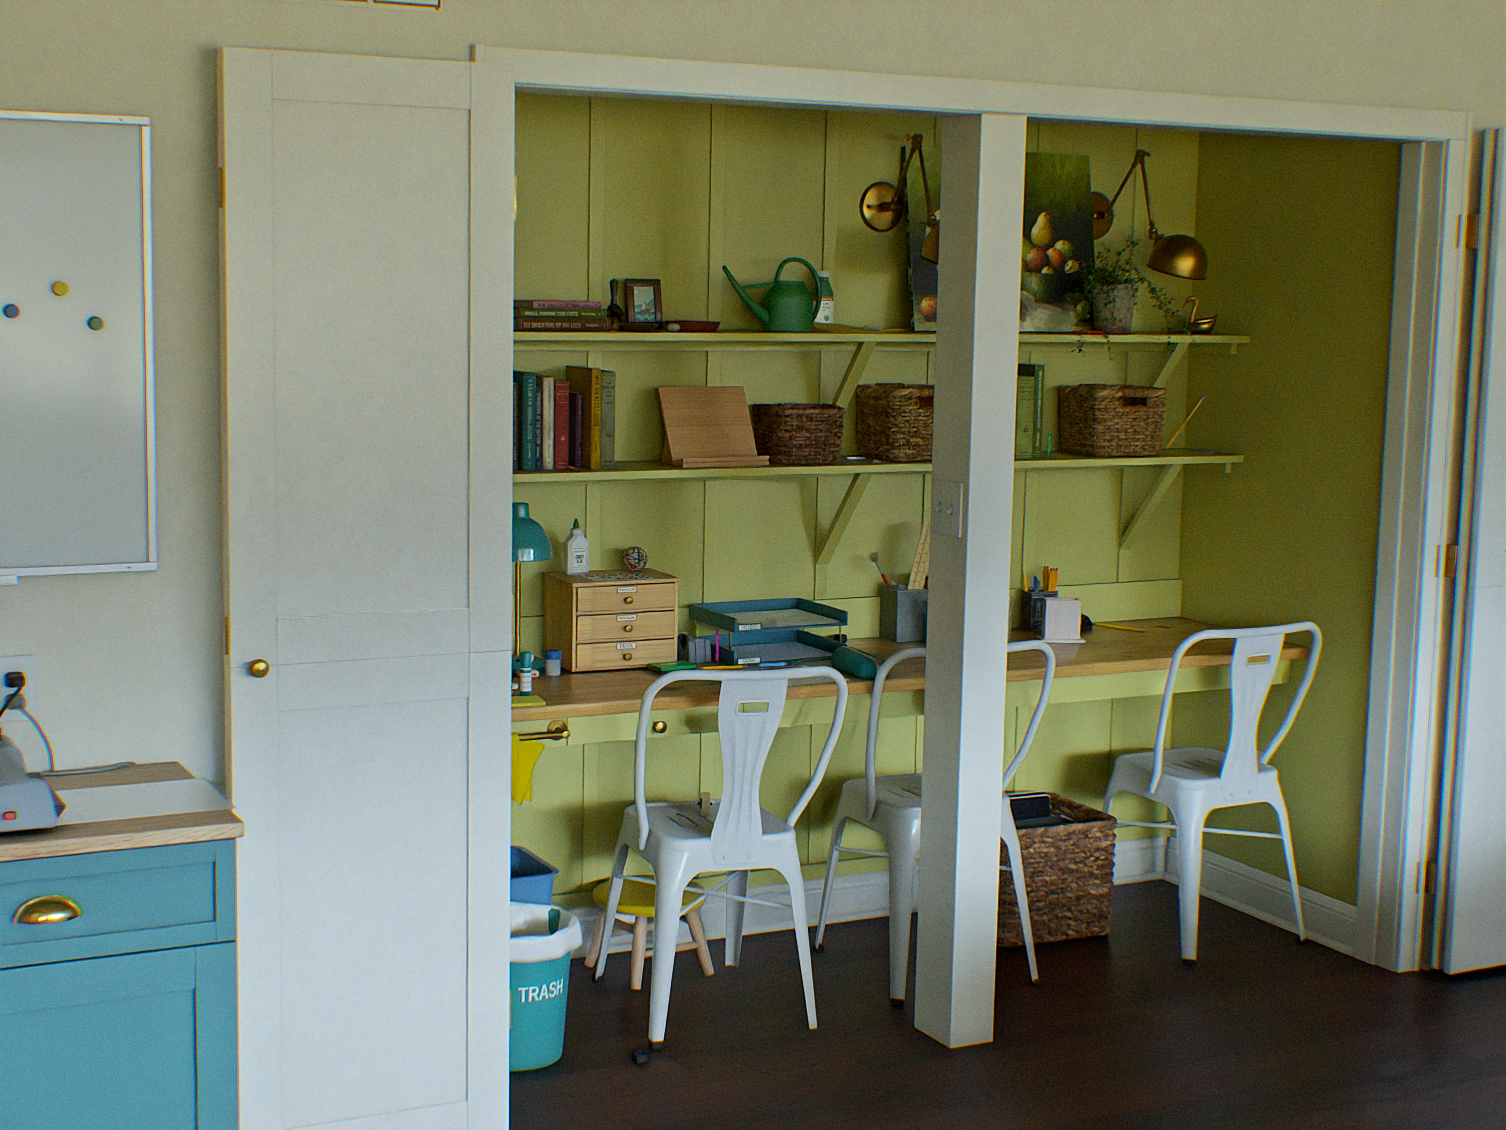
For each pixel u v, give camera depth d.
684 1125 4.400
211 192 3.901
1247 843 5.974
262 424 3.896
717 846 4.878
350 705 4.037
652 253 5.328
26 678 3.859
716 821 4.870
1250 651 5.477
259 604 3.936
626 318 5.319
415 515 4.053
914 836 5.175
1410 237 5.293
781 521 5.587
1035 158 5.763
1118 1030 5.005
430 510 4.065
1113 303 5.710
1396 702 5.419
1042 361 5.888
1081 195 5.827
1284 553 5.789
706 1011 5.077
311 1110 4.113
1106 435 5.749
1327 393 5.616
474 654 4.133
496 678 4.159
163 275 3.882
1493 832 5.433
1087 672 5.406
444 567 4.092
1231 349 5.916
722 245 5.404
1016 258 4.675
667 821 5.015
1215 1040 4.953
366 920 4.113
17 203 3.744
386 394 3.999
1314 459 5.670
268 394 3.894
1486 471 5.253
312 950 4.073
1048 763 6.069
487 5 4.088
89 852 3.470
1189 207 6.044
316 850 4.052
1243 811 5.983
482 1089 4.257
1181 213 6.034
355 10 3.977
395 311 3.986
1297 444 5.725
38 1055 3.477
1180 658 5.403
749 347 5.460
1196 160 6.034
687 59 4.271
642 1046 4.841
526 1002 4.642
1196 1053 4.867
